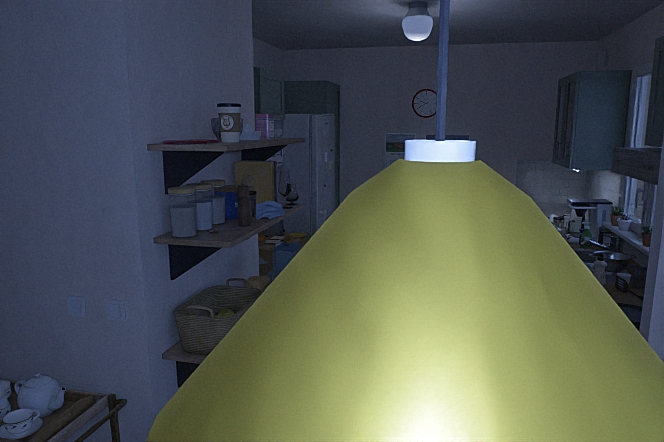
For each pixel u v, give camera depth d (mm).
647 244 2885
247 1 2564
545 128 4600
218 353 286
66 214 1816
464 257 224
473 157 273
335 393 207
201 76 2140
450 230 231
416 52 4734
